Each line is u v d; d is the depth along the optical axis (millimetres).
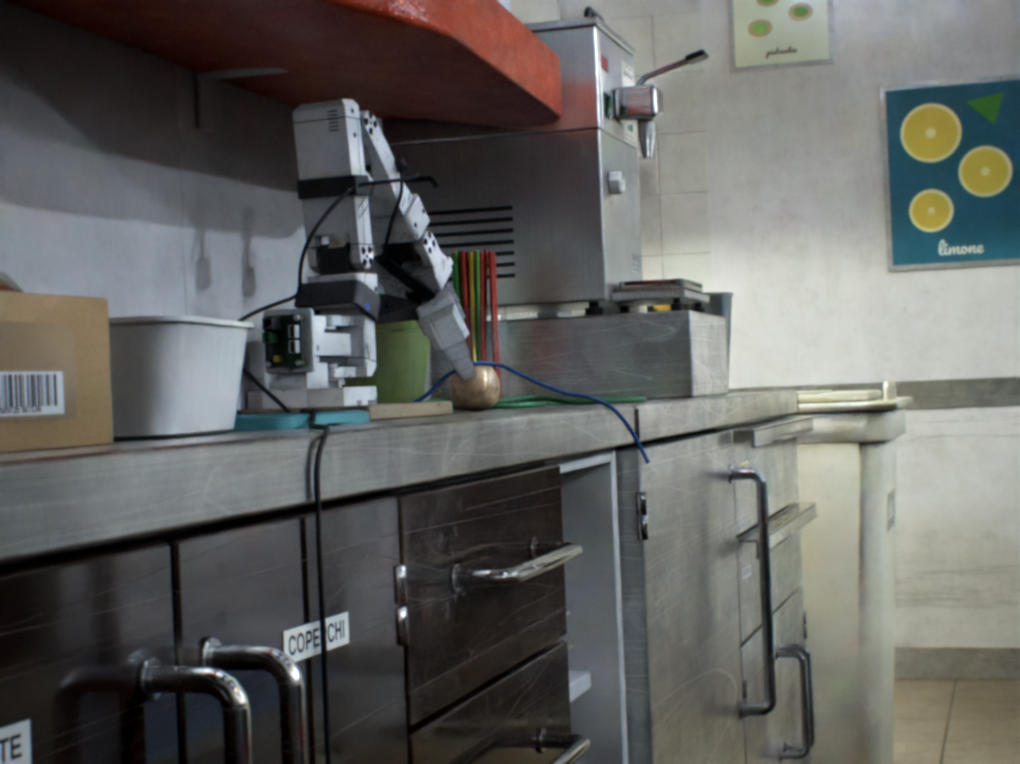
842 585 3206
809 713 2691
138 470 749
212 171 2082
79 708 698
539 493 1384
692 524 2017
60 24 1759
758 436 2365
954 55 5349
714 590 2143
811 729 2691
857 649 3205
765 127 5514
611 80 2444
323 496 948
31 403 795
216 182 2092
